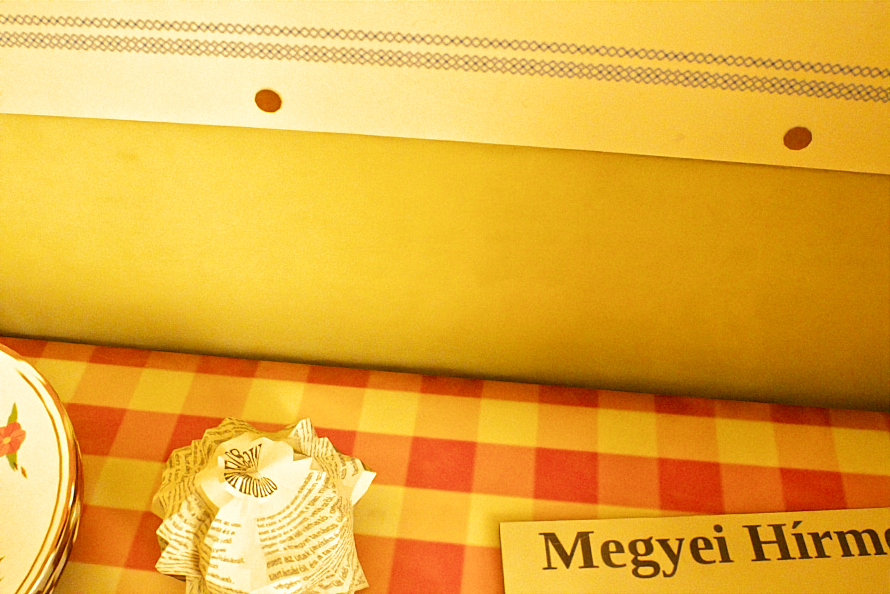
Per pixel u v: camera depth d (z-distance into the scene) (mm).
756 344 413
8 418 379
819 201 359
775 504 387
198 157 373
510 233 384
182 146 370
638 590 354
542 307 411
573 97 334
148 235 404
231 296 425
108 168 381
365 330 431
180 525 318
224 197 386
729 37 312
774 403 438
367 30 324
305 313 427
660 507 385
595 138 345
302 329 435
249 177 378
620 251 385
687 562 363
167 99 351
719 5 305
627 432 411
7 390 387
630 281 396
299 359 449
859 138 333
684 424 415
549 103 337
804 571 360
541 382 444
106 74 346
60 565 342
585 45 320
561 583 356
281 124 354
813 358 416
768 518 377
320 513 323
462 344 431
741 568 361
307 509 325
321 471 328
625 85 329
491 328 422
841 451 405
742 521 376
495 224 382
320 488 326
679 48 317
